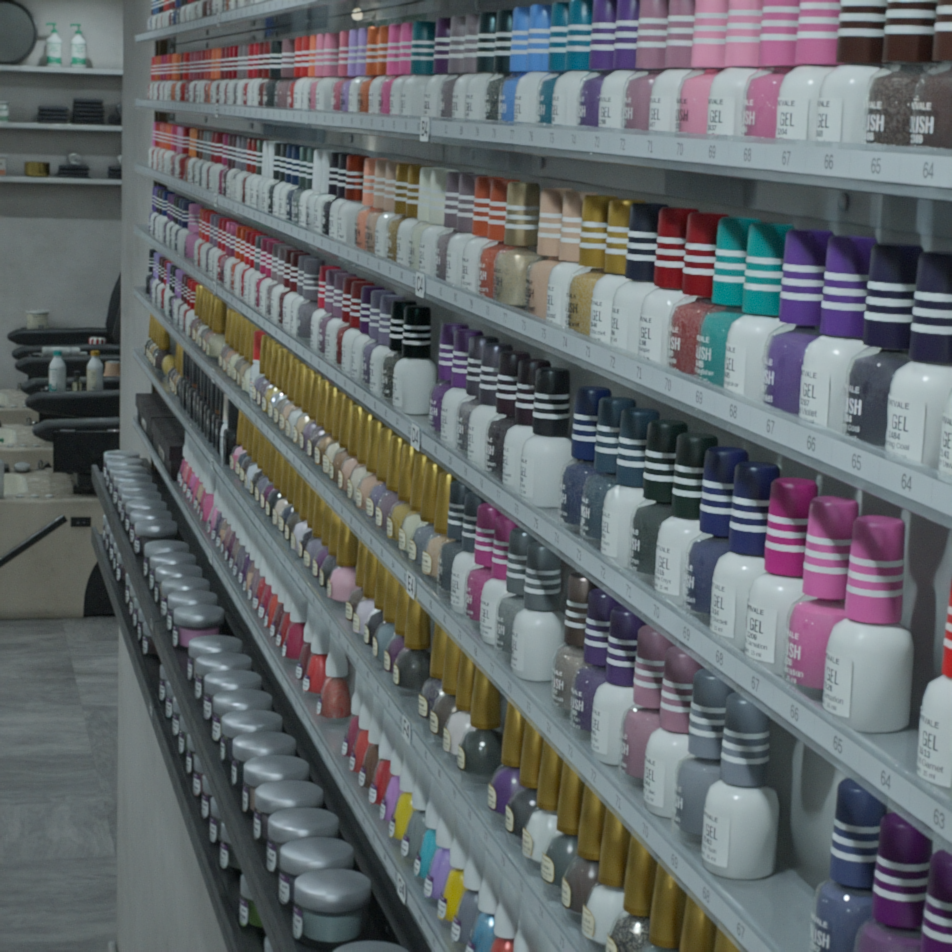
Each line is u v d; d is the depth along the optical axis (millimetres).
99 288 10419
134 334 3856
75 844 5270
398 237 1408
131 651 2665
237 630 2304
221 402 2358
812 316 771
